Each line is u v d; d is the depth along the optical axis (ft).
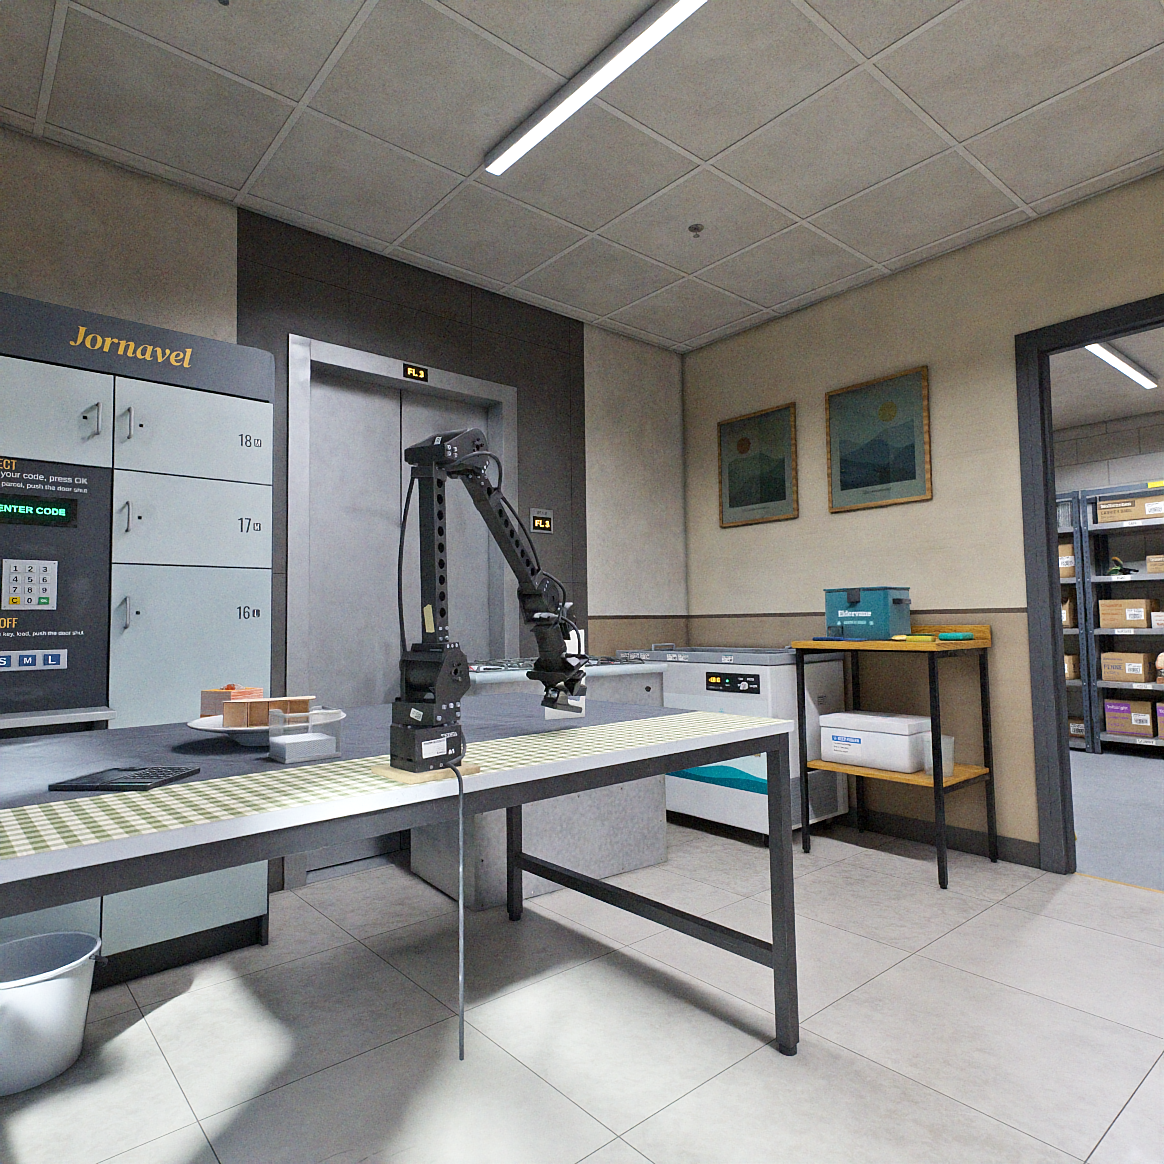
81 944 6.120
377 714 6.608
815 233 10.265
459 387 11.329
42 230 8.105
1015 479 10.087
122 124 7.914
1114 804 13.055
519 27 6.679
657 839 10.087
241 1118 5.034
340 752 4.647
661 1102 5.113
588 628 12.787
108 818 3.139
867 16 6.633
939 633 10.675
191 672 7.346
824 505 12.254
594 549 12.974
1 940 6.331
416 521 11.240
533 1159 4.597
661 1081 5.343
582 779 4.400
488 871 8.597
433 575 4.029
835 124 8.038
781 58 7.093
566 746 4.754
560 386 12.673
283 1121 4.992
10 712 6.452
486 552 12.019
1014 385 10.132
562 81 7.324
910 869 9.759
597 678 9.654
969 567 10.502
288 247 9.802
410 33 6.734
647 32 6.552
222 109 7.690
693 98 7.601
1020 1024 6.056
